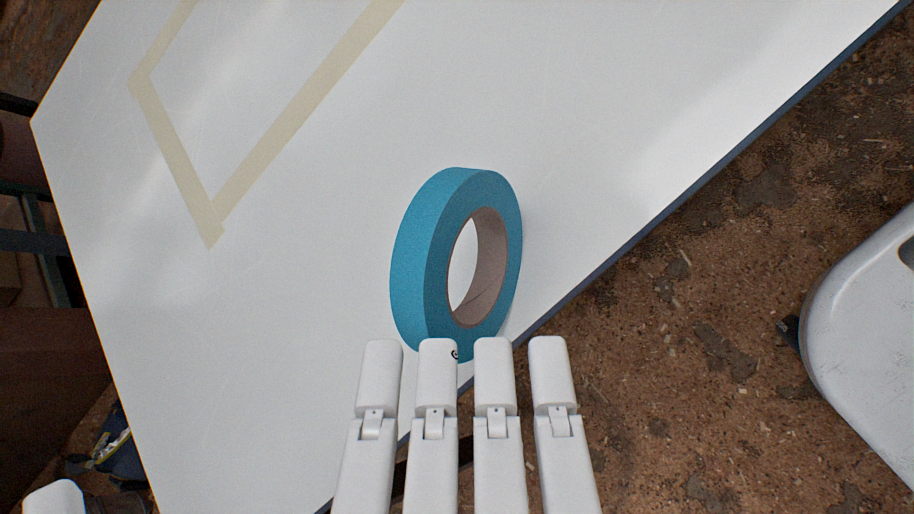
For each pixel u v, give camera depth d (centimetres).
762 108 34.3
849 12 32.5
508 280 39.7
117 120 71.8
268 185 55.8
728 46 35.7
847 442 86.8
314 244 51.7
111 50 74.9
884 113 89.3
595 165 39.2
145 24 71.2
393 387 18.2
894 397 55.1
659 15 38.1
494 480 15.3
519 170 42.1
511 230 38.8
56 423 184.8
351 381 47.7
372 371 18.6
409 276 30.6
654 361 102.8
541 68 42.2
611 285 108.3
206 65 63.4
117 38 74.4
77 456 119.3
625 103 38.6
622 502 102.6
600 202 38.7
